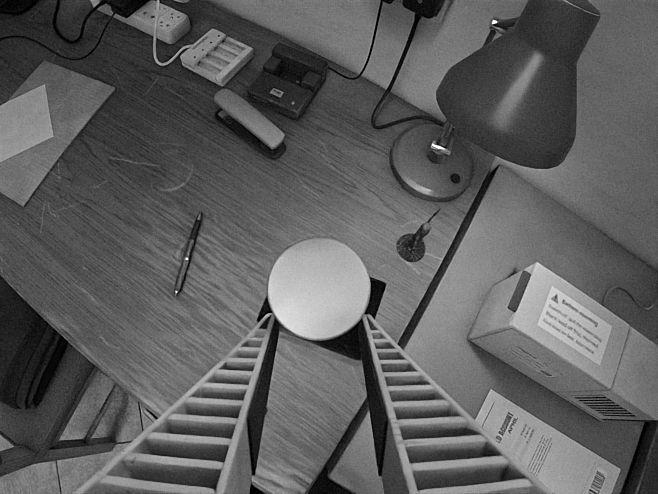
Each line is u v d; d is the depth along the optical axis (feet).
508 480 0.265
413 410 0.347
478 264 2.084
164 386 1.671
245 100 2.039
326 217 2.033
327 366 1.770
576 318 1.529
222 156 2.111
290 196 2.059
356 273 0.491
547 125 0.867
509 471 0.264
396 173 2.116
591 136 1.822
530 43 0.817
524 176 2.352
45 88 2.180
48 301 1.747
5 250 1.811
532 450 1.744
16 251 1.816
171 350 1.731
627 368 1.466
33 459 2.181
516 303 1.539
